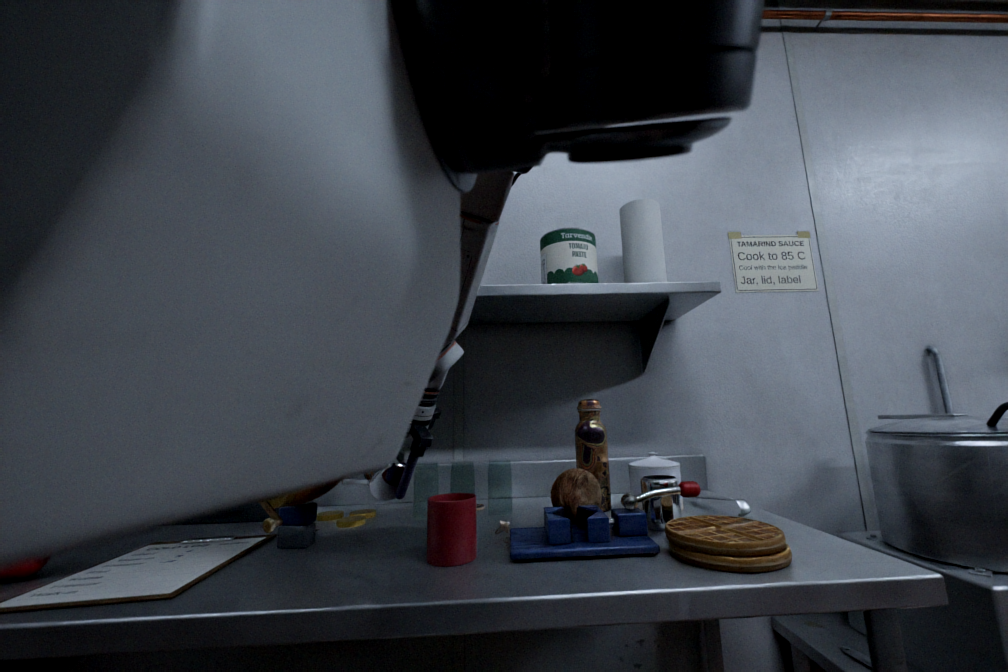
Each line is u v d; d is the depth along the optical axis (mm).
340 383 135
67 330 62
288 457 125
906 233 1437
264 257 89
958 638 836
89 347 65
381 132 124
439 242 175
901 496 976
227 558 710
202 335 83
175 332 77
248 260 85
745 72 167
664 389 1298
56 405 64
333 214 102
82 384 67
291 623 511
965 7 1633
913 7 1621
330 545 784
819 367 1334
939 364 1323
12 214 59
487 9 144
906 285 1401
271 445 116
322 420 134
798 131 1493
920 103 1540
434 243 169
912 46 1586
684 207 1417
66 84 62
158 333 74
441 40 149
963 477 881
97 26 63
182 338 79
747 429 1286
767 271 1385
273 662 1113
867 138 1501
